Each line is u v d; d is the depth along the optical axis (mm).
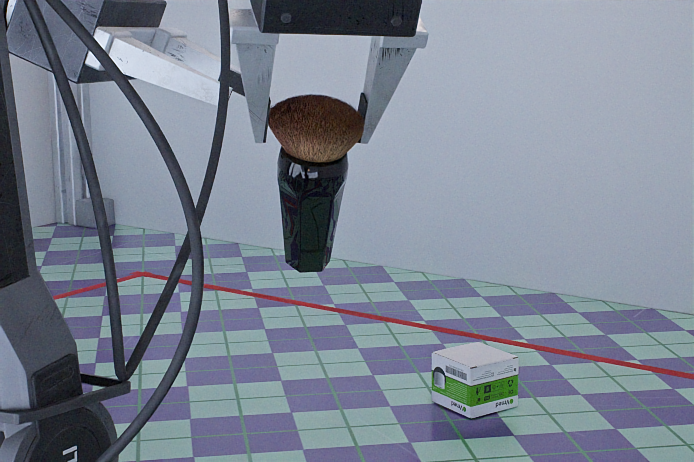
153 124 443
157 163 1680
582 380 1070
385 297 1345
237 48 766
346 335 1208
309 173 811
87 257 1548
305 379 1080
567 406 1008
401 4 749
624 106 1270
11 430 455
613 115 1279
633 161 1275
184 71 790
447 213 1419
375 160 1466
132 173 1711
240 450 923
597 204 1307
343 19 746
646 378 1074
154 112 1666
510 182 1364
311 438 945
